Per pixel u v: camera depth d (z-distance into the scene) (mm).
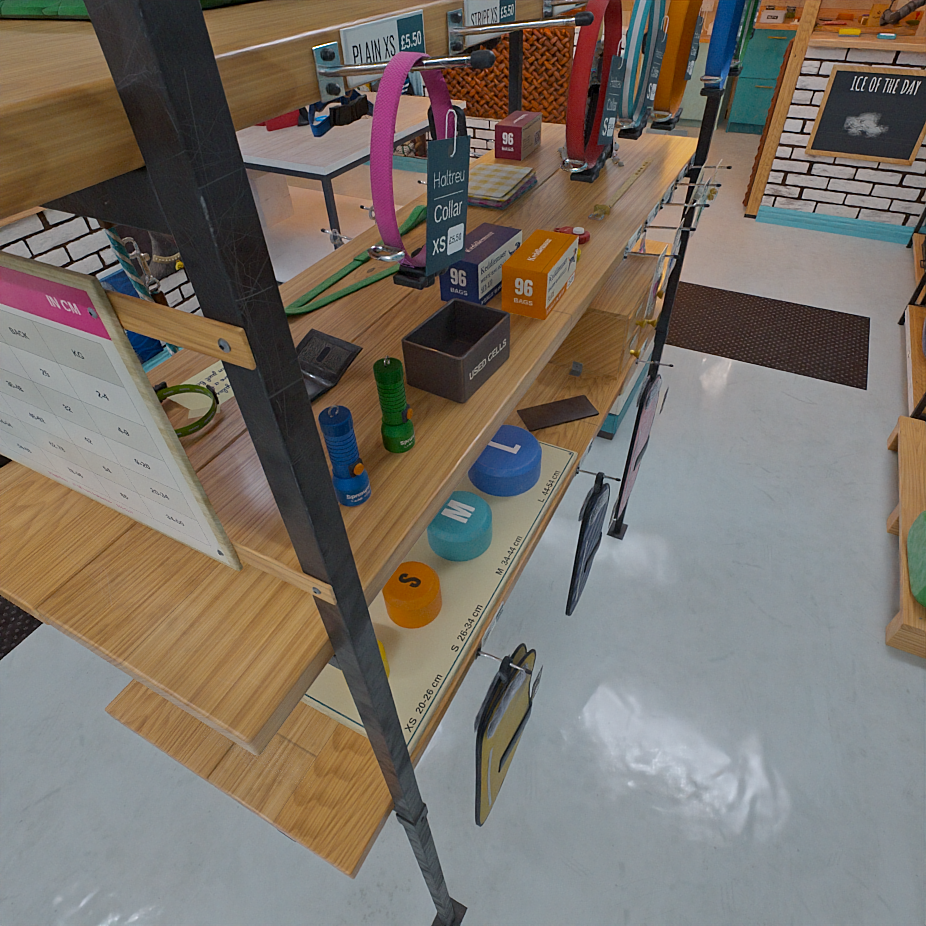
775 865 1392
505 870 1403
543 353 713
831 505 2212
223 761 748
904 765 1543
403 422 566
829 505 2213
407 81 4690
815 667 1749
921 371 2614
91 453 399
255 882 1399
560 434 1191
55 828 1493
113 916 1356
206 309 245
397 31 303
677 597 1941
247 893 1383
